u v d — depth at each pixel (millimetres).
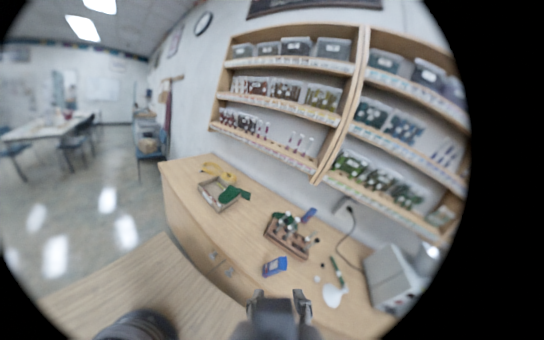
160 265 248
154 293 156
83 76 1688
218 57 791
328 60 249
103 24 889
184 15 1027
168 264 262
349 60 245
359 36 140
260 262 234
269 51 439
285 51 365
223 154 887
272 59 399
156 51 2359
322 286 134
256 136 563
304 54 319
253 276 192
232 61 546
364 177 227
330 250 250
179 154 1492
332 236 314
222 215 394
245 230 345
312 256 240
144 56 2887
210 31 809
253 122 573
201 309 148
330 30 218
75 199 622
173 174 555
